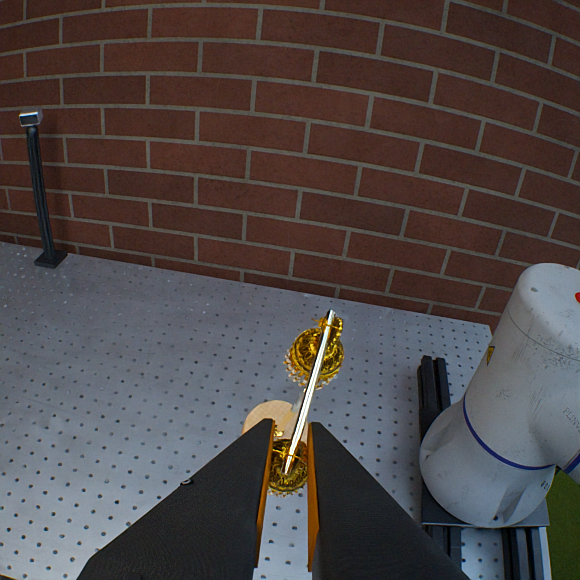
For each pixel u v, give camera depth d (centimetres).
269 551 47.8
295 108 74.3
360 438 63.2
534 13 55.3
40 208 83.4
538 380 36.5
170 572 8.7
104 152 84.3
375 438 63.3
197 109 76.8
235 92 74.1
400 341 81.5
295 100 73.4
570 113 64.0
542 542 48.2
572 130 65.7
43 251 95.0
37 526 45.0
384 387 71.8
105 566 8.5
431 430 54.9
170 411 64.0
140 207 90.7
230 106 75.7
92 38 70.1
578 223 75.7
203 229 91.5
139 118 79.2
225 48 69.4
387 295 93.5
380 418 66.5
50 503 48.2
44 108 79.7
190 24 67.3
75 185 89.8
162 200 89.0
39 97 78.3
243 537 10.8
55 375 66.3
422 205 80.8
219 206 87.9
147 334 76.8
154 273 91.7
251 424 29.1
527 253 81.9
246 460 15.7
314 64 69.1
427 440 54.3
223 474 14.4
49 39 70.4
